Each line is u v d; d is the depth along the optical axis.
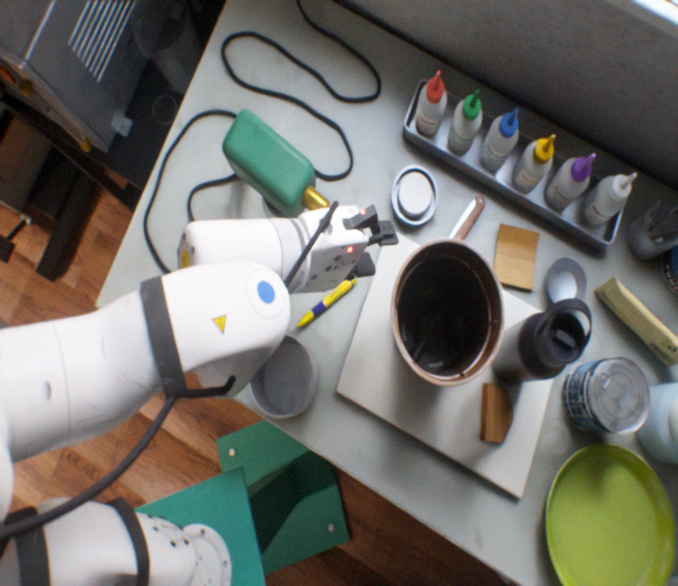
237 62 0.926
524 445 0.800
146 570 0.498
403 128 0.879
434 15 0.864
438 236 0.869
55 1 0.816
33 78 0.825
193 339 0.421
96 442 1.719
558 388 0.827
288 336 0.752
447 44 0.907
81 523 0.470
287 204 0.687
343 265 0.658
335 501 1.659
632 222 0.860
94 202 1.845
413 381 0.819
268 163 0.689
